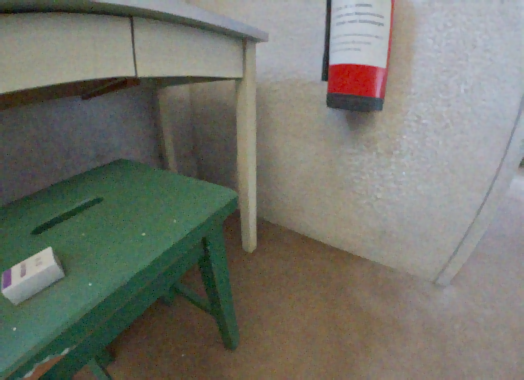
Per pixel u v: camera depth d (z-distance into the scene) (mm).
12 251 122
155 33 263
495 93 313
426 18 340
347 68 384
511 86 281
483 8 250
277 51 604
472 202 433
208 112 893
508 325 354
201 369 378
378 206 618
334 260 717
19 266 93
